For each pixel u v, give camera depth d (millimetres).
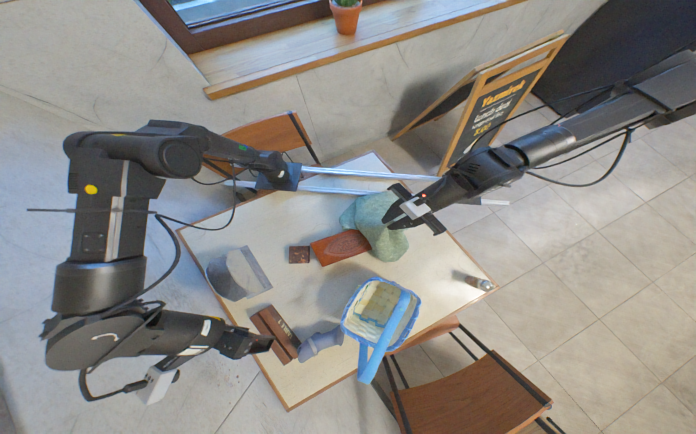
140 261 213
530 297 1299
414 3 770
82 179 189
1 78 425
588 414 1146
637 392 1187
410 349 1188
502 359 619
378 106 1142
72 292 178
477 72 743
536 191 1501
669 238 1453
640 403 1173
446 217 1413
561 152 244
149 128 246
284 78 718
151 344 219
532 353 1214
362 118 1184
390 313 543
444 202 311
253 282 508
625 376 1206
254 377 493
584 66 1386
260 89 716
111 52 462
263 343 327
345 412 706
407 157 1523
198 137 250
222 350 261
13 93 454
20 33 384
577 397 1165
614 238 1433
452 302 571
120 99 556
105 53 459
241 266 507
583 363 1213
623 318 1293
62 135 499
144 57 496
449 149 1121
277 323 503
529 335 1239
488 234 1396
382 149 1531
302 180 646
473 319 1248
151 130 243
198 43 640
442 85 1236
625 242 1429
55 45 416
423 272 589
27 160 393
